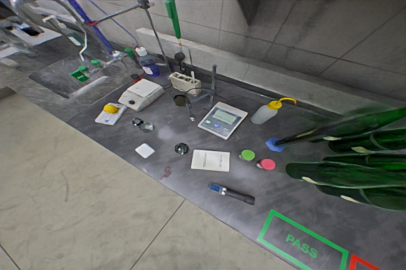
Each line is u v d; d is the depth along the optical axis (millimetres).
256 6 310
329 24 288
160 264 957
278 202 419
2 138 1486
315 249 362
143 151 495
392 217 397
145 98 578
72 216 1109
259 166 456
